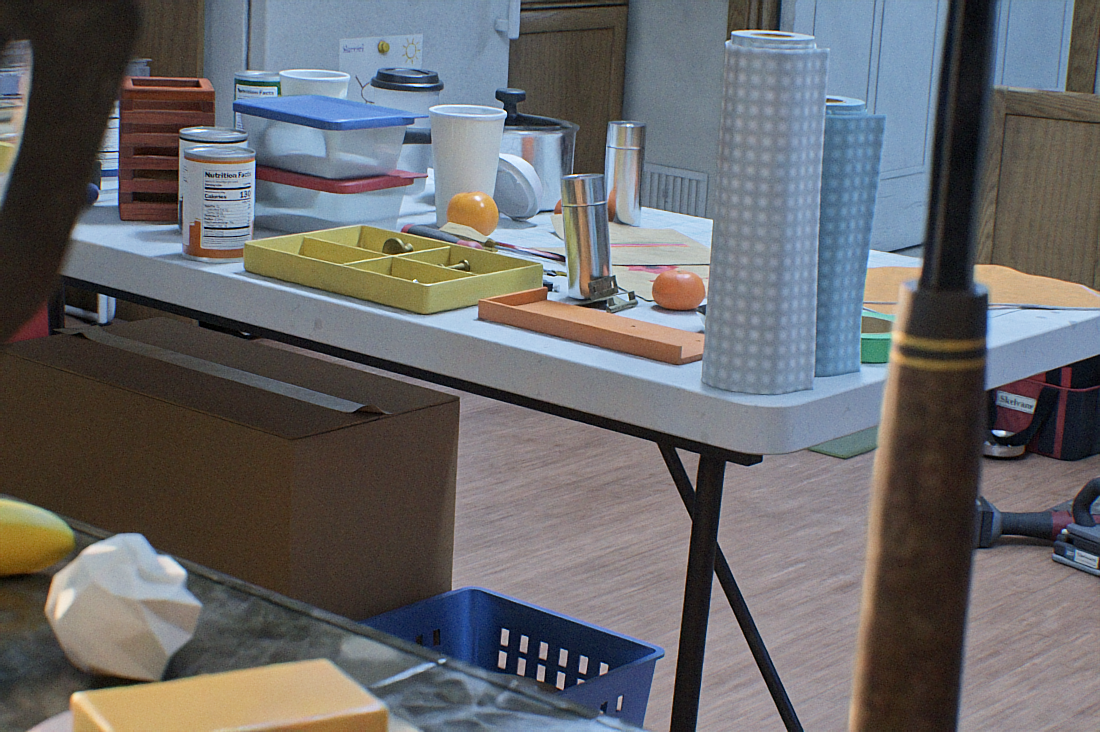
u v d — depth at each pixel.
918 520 0.608
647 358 2.076
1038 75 8.997
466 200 2.564
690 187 6.225
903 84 6.621
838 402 1.999
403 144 2.690
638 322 2.192
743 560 3.901
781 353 1.962
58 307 3.467
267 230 2.584
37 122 0.387
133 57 0.382
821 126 1.947
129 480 3.014
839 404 2.001
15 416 3.154
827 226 2.006
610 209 2.710
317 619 0.879
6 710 0.774
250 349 3.229
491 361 2.118
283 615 0.879
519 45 5.926
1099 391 4.639
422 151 2.863
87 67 0.381
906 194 6.757
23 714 0.772
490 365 2.120
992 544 4.060
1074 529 3.948
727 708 3.249
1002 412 4.705
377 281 2.233
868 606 0.621
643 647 2.909
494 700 0.807
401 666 0.834
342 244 2.384
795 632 3.568
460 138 2.609
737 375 1.968
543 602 3.642
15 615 0.863
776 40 1.905
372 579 2.963
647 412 2.008
